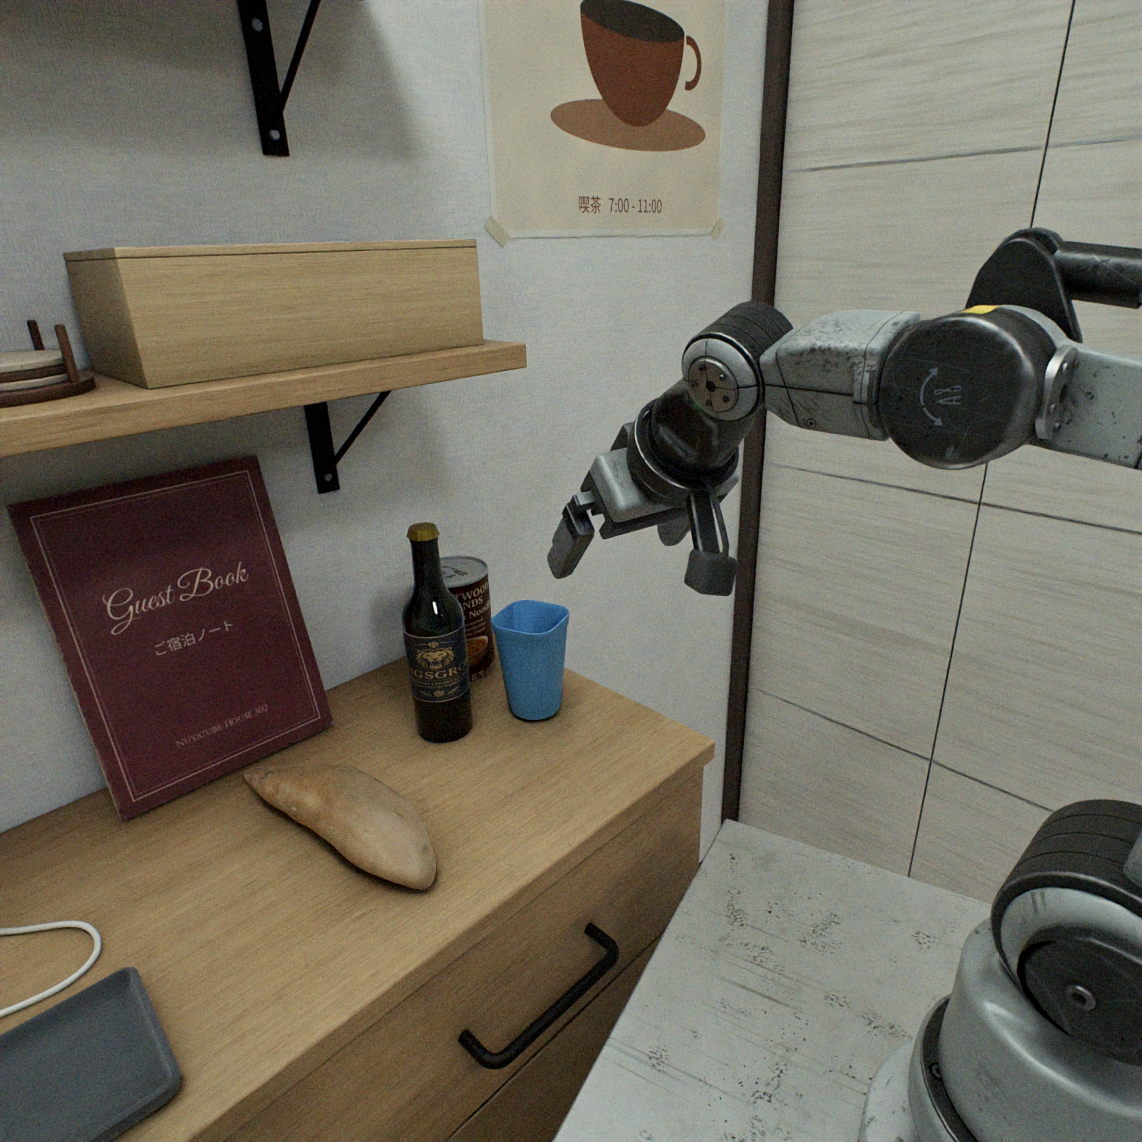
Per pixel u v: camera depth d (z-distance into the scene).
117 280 0.444
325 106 0.650
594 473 0.406
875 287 1.057
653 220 0.973
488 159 0.776
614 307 0.964
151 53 0.553
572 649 1.081
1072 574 0.988
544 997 0.603
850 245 1.064
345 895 0.533
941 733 1.187
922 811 1.252
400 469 0.799
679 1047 0.456
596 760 0.667
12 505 0.551
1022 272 0.274
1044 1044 0.284
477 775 0.652
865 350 0.271
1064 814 0.305
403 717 0.737
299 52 0.562
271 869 0.558
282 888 0.541
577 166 0.862
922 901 0.551
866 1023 0.466
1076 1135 0.275
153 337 0.458
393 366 0.545
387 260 0.547
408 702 0.762
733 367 0.312
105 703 0.594
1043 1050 0.283
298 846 0.579
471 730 0.714
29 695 0.604
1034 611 1.035
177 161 0.582
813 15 1.009
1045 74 0.856
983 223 0.942
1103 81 0.823
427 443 0.815
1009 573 1.044
